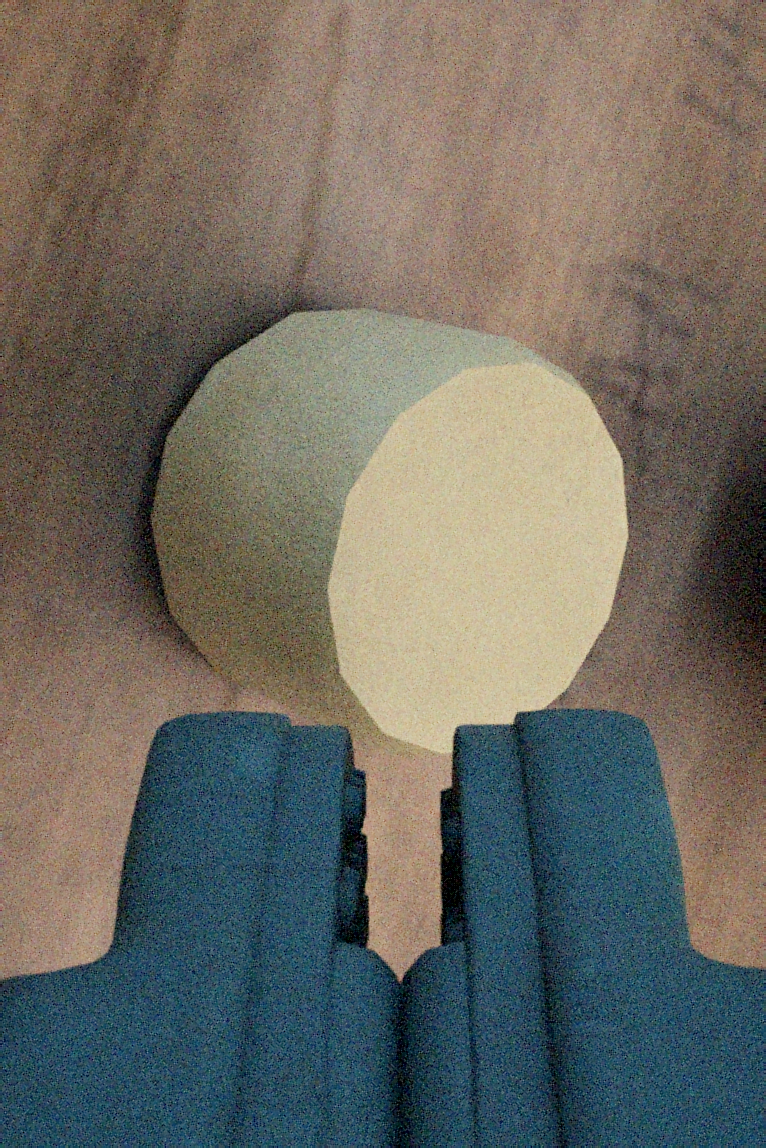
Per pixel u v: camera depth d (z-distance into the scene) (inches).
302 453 5.22
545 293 6.74
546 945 3.01
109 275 5.56
